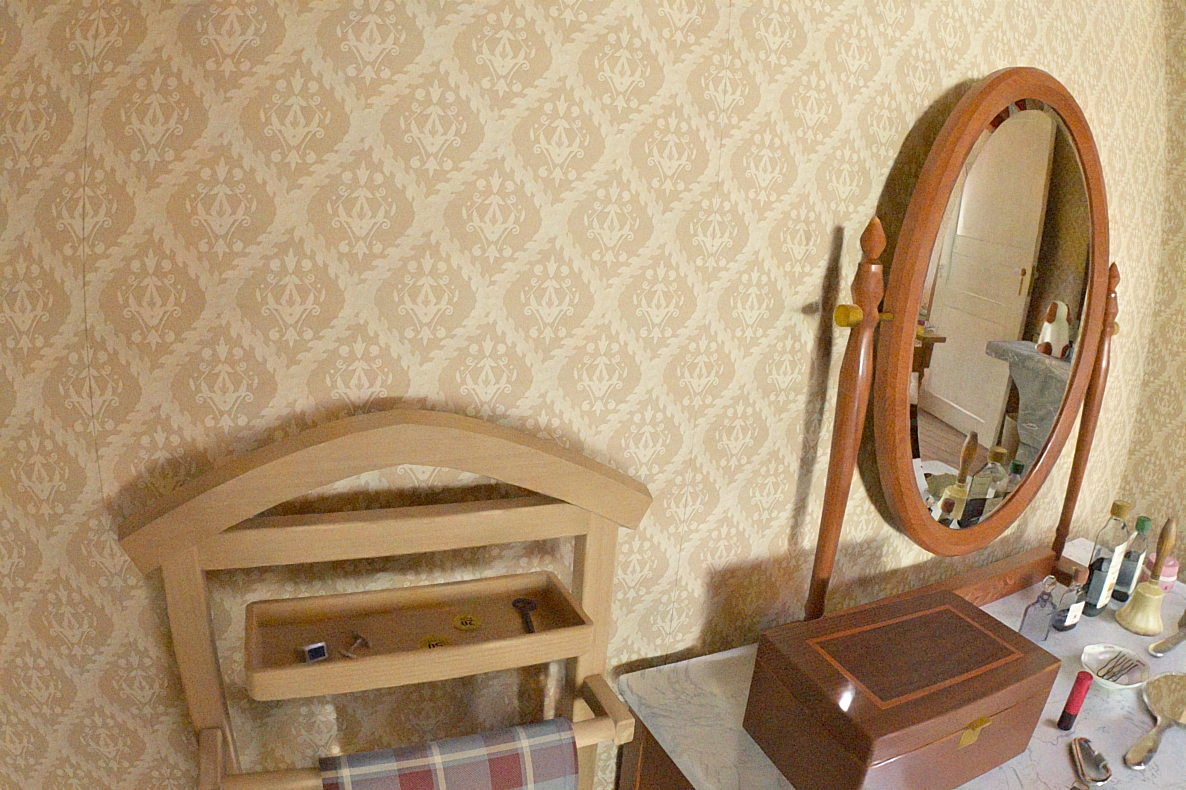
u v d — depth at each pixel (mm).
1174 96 961
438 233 549
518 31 535
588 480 556
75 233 437
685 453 693
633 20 570
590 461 570
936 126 736
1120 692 626
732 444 715
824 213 696
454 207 549
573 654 486
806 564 803
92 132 426
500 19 527
